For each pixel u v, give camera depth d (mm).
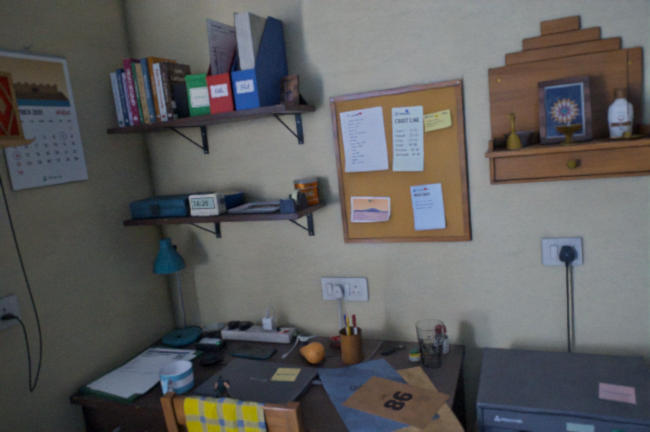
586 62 1366
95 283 1726
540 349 1575
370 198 1675
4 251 1425
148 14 1871
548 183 1472
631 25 1322
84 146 1705
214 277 1996
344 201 1710
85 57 1724
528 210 1508
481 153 1526
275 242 1859
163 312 2048
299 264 1840
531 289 1549
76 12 1696
